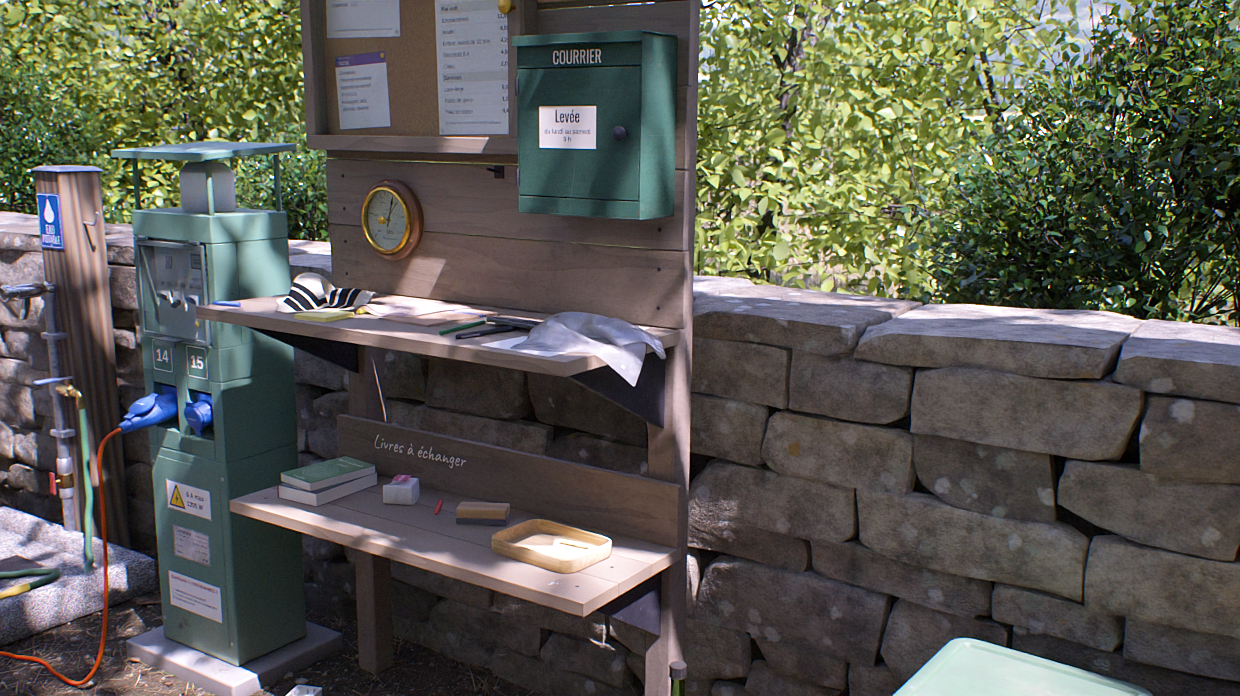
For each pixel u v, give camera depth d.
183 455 2.541
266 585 2.593
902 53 5.486
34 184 5.424
